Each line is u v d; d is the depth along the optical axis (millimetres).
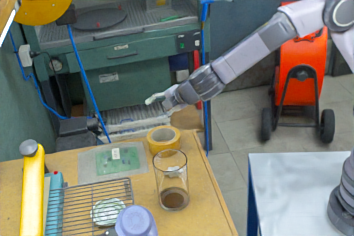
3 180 1277
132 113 2683
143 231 857
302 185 1274
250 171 1415
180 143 1266
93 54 2108
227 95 3069
